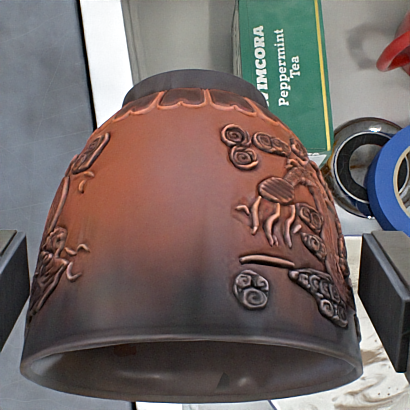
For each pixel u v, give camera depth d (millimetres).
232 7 627
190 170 139
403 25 592
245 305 126
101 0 387
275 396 182
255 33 539
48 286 140
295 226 140
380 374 553
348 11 631
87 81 380
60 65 374
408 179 599
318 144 522
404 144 576
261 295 127
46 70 373
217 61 616
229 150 143
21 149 363
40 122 367
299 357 178
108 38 382
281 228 138
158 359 189
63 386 170
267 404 556
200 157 141
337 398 546
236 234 132
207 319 123
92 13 385
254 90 172
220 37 620
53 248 145
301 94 530
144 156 142
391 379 549
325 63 536
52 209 154
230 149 144
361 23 629
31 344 139
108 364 182
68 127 367
